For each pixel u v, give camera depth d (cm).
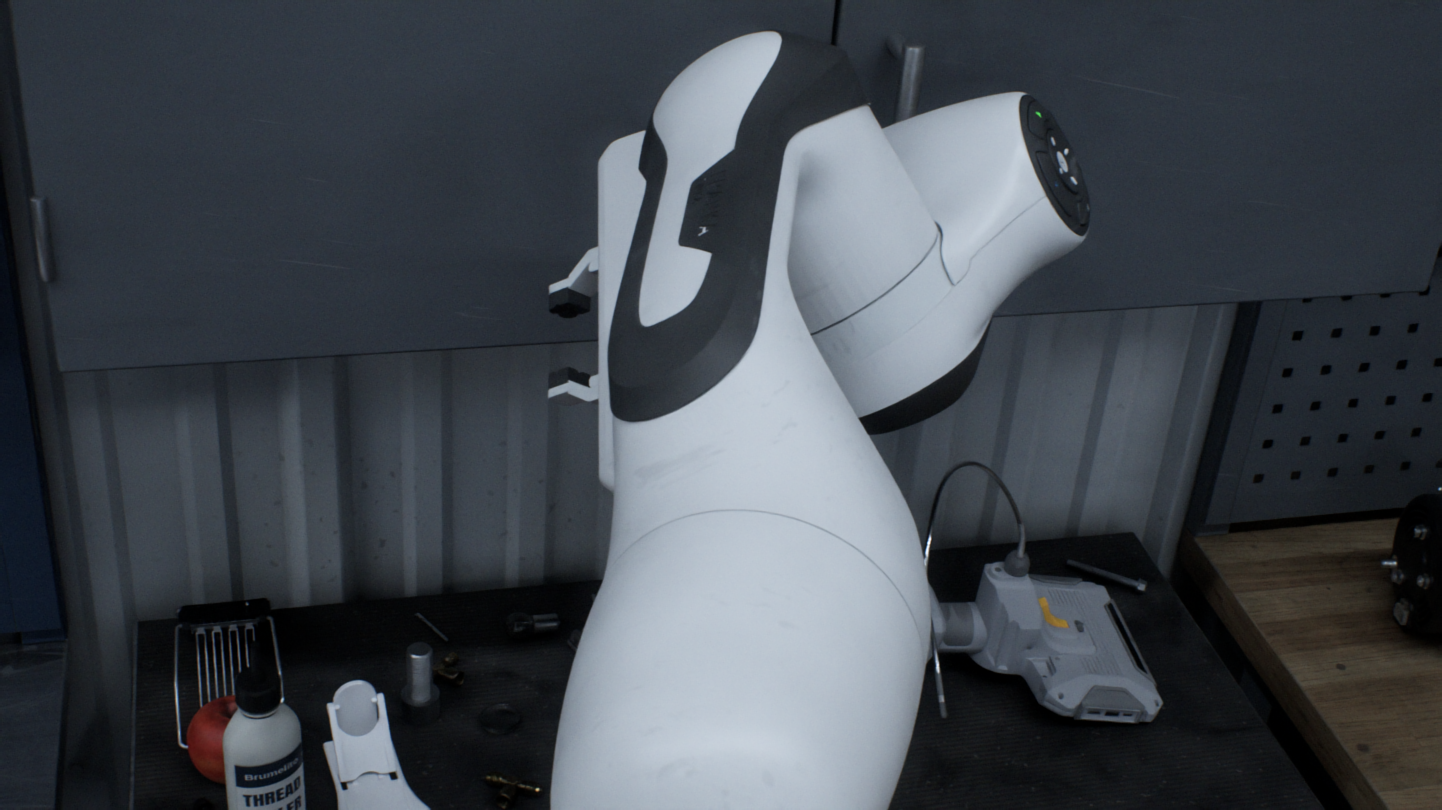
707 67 79.2
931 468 168.7
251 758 127.6
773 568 57.0
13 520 145.8
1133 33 114.5
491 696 152.3
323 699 150.5
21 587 149.2
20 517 145.8
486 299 113.9
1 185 132.2
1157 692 155.6
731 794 51.7
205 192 106.0
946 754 150.6
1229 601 172.0
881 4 109.5
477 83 106.3
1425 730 157.4
